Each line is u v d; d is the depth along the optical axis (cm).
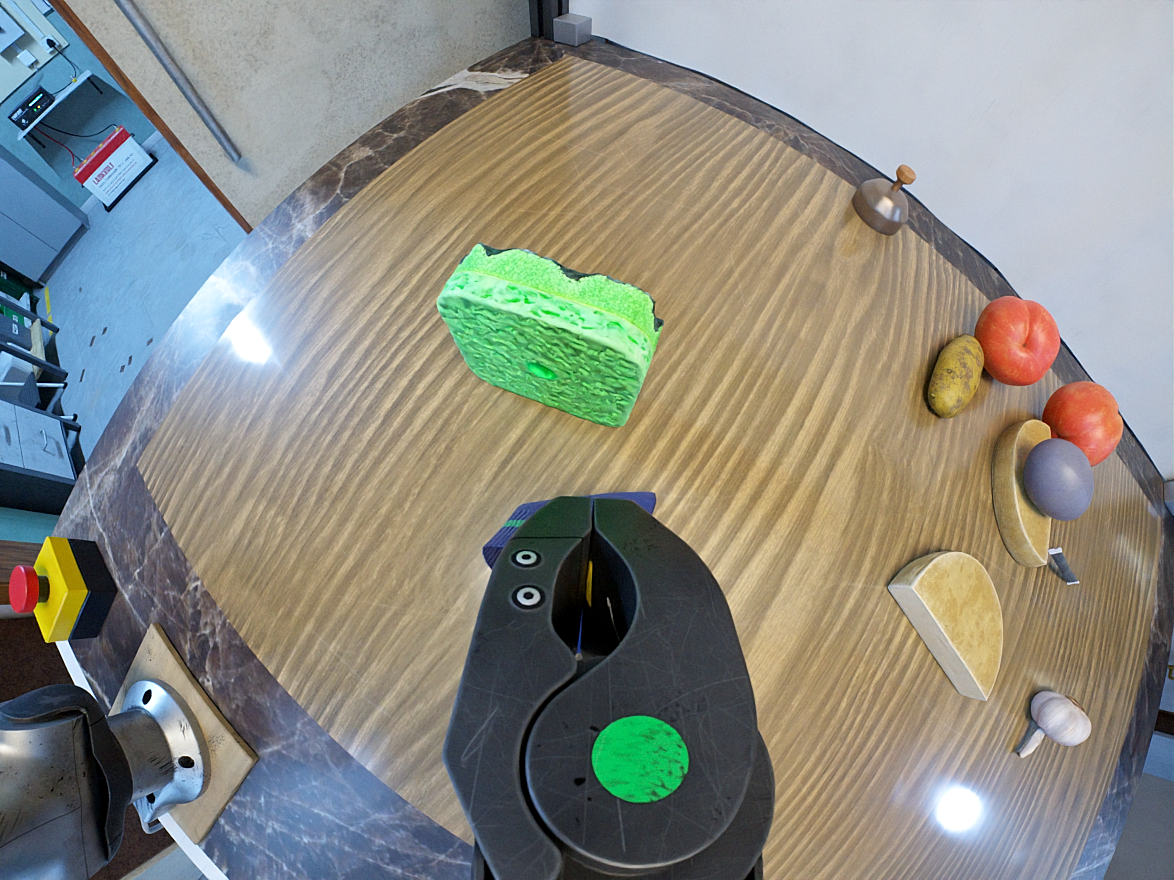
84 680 19.6
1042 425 23.0
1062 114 15.0
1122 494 23.3
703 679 7.6
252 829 17.4
